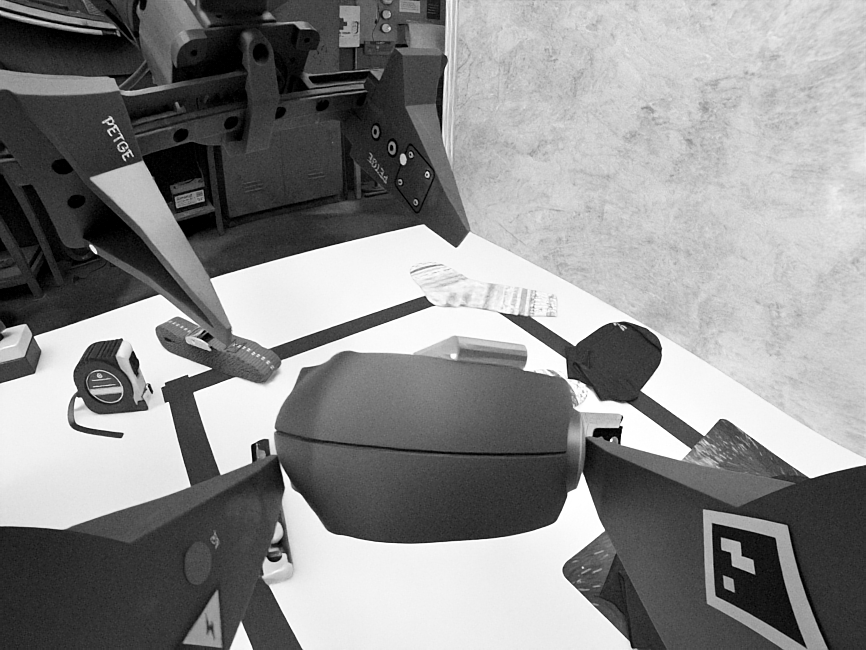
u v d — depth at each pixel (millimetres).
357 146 194
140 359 550
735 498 54
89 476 372
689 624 59
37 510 334
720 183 487
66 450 397
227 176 2736
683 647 60
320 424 81
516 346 96
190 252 103
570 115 655
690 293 581
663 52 479
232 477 86
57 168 99
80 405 459
